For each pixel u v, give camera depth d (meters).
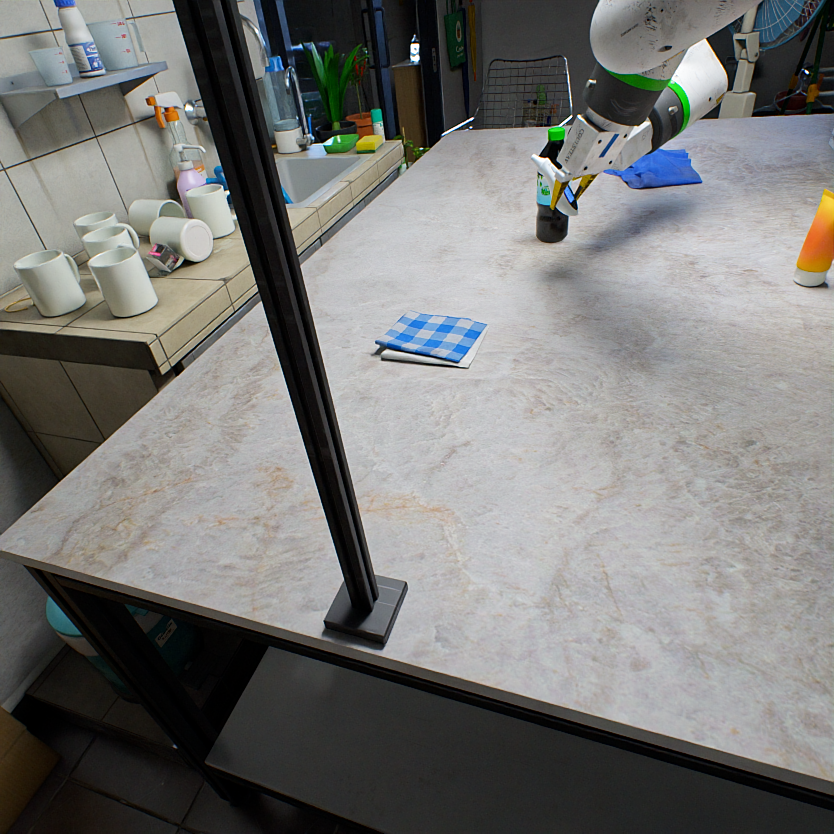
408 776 0.930
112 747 1.254
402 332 0.894
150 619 1.103
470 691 0.471
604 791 0.882
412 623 0.506
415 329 0.902
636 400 0.715
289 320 0.327
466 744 0.958
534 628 0.489
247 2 1.727
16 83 1.105
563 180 0.888
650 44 0.615
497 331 0.887
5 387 1.124
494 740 0.958
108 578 0.585
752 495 0.576
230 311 1.095
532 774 0.912
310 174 1.774
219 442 0.744
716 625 0.472
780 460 0.609
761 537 0.535
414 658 0.480
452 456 0.672
